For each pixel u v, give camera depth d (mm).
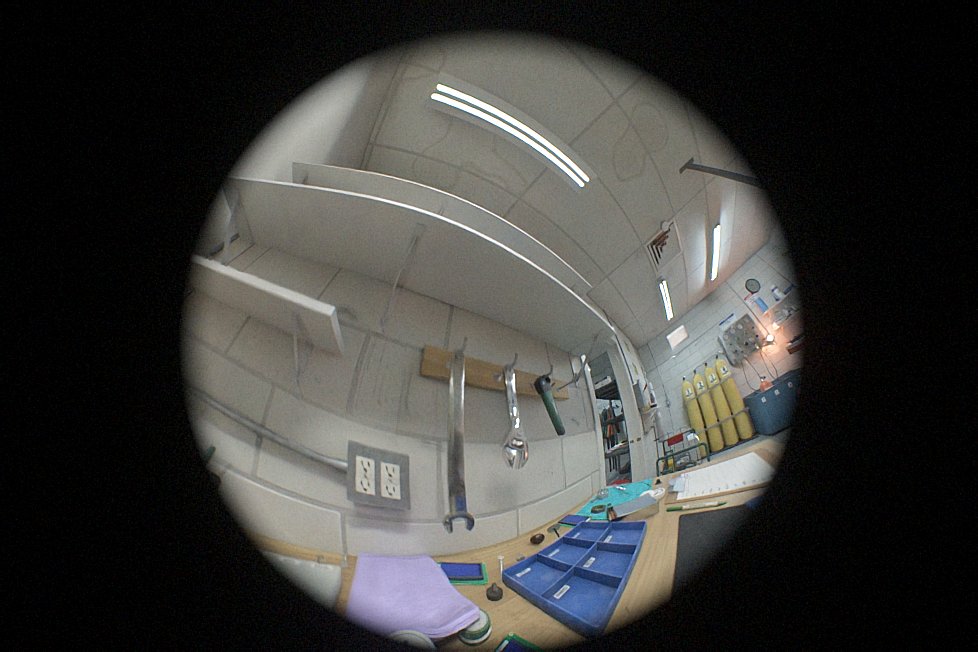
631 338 2502
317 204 172
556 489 382
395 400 317
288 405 151
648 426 1287
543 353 680
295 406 162
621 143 389
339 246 298
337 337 231
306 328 194
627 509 178
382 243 334
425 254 386
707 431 910
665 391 2034
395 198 440
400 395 329
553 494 369
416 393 353
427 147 561
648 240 1032
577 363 807
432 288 479
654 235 959
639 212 832
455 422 293
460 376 351
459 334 502
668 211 686
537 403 529
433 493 246
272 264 184
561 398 583
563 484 405
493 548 188
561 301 534
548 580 72
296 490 82
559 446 483
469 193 929
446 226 330
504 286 487
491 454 365
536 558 130
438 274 441
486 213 557
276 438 97
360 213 246
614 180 675
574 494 396
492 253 399
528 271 445
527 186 878
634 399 1193
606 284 1609
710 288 1211
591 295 1761
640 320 2088
